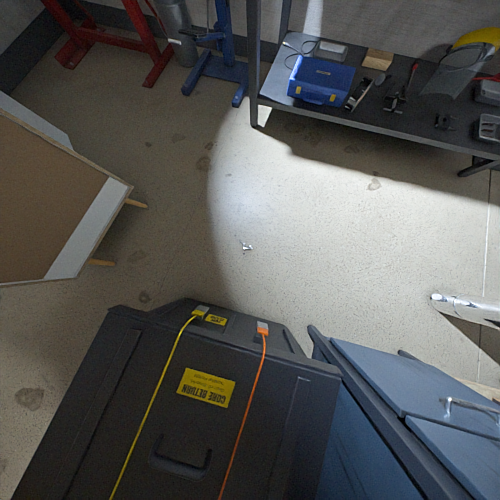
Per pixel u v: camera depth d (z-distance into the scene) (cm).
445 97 79.2
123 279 75.6
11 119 34.4
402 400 33.7
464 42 64.8
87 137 90.7
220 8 79.0
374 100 77.8
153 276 76.2
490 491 20.3
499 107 78.6
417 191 88.3
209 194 85.3
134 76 100.2
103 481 32.4
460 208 86.8
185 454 33.5
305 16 82.1
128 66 101.7
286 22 81.6
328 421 35.2
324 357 57.8
